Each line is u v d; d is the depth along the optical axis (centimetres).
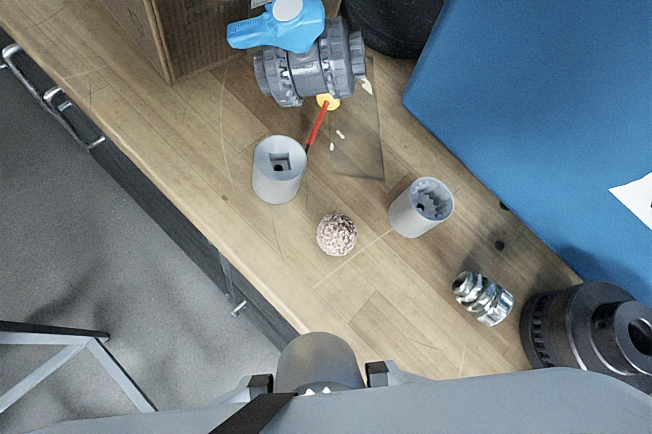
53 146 117.3
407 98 38.1
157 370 101.9
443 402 10.1
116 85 32.6
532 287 35.8
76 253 107.6
